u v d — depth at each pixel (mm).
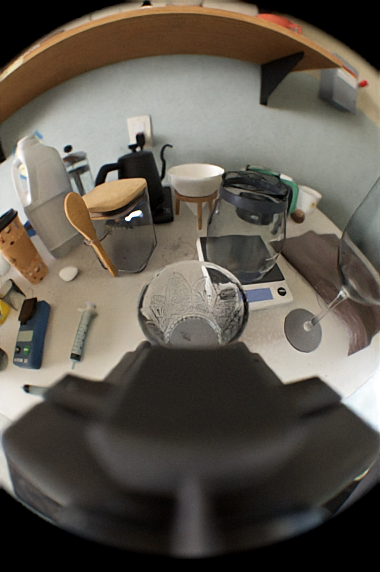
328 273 255
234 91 291
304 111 306
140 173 326
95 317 224
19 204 438
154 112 340
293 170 515
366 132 265
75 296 248
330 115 282
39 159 166
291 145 430
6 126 171
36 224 231
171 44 126
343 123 287
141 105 314
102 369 176
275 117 351
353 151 377
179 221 373
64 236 292
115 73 204
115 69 192
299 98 268
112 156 431
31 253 235
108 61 151
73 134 328
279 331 201
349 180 507
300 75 186
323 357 167
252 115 356
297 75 190
